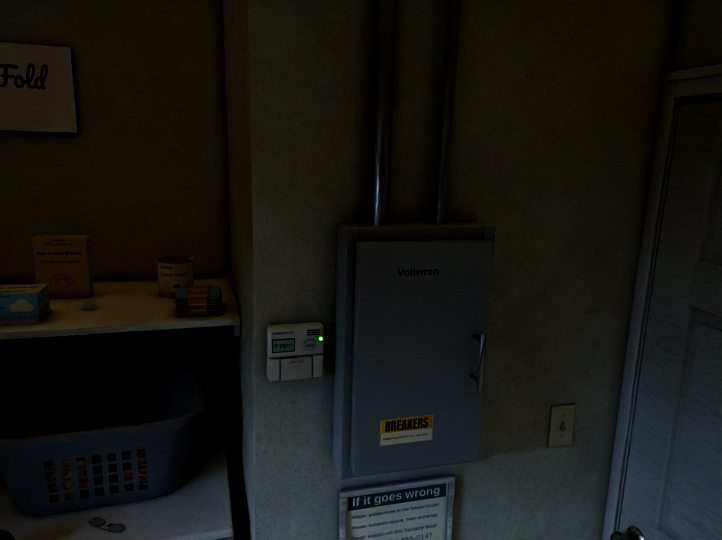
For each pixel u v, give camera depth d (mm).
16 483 1382
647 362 1428
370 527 1377
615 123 1327
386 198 1161
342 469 1232
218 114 1949
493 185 1277
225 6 1737
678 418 1359
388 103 1118
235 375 1976
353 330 1168
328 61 1120
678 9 1306
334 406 1272
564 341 1424
